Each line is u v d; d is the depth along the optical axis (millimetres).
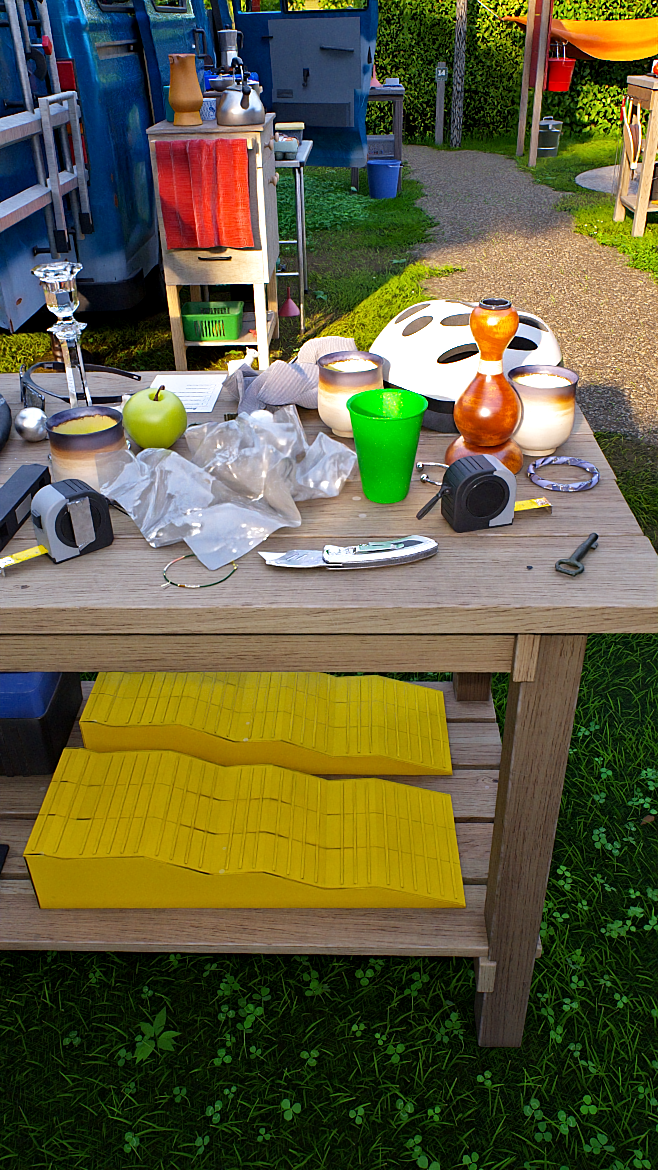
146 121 3767
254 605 799
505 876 1046
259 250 3360
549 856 1025
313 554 855
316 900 1175
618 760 1705
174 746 1372
